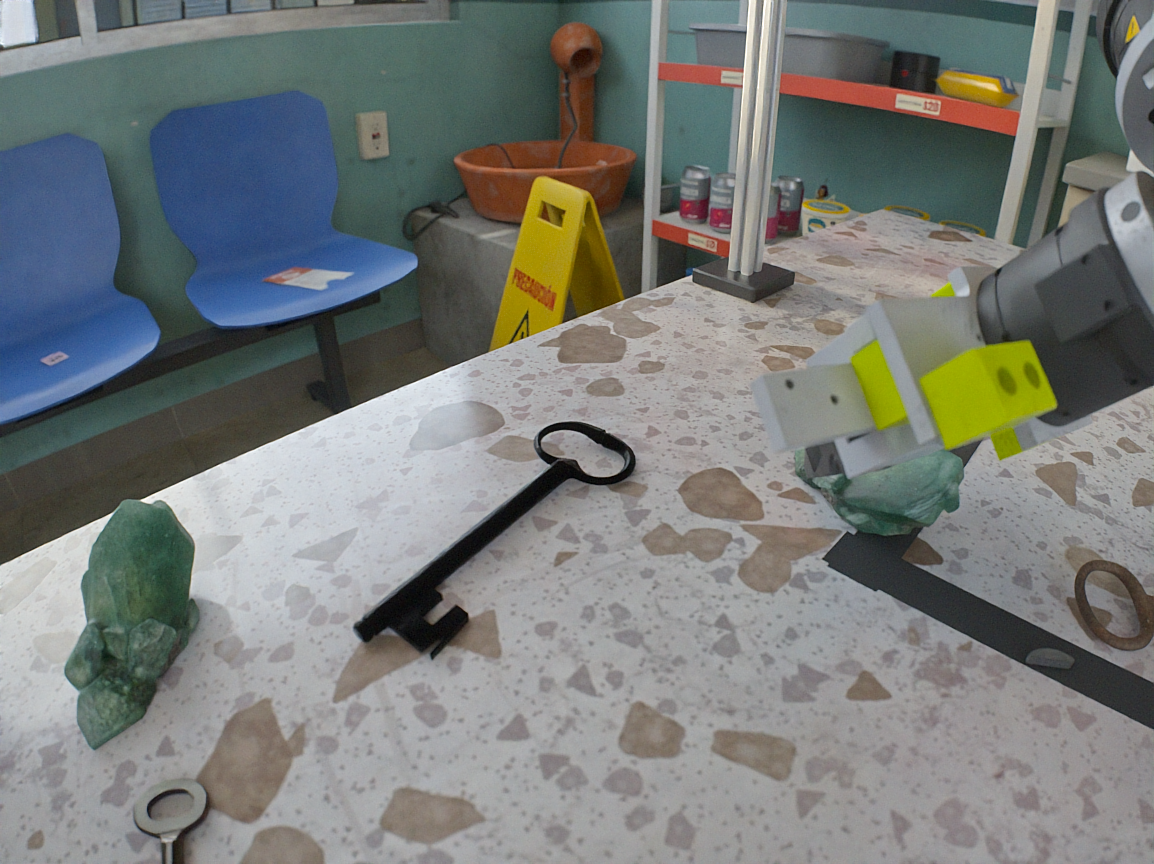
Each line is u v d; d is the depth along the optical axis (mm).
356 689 183
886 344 170
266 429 1502
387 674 190
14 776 127
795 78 1061
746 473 297
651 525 263
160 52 1081
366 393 1683
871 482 260
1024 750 172
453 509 264
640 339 415
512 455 300
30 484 1141
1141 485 296
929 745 176
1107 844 141
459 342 1744
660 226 1404
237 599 208
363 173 1581
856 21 1250
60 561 206
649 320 441
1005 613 223
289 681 182
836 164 1415
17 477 1112
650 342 411
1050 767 166
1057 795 157
